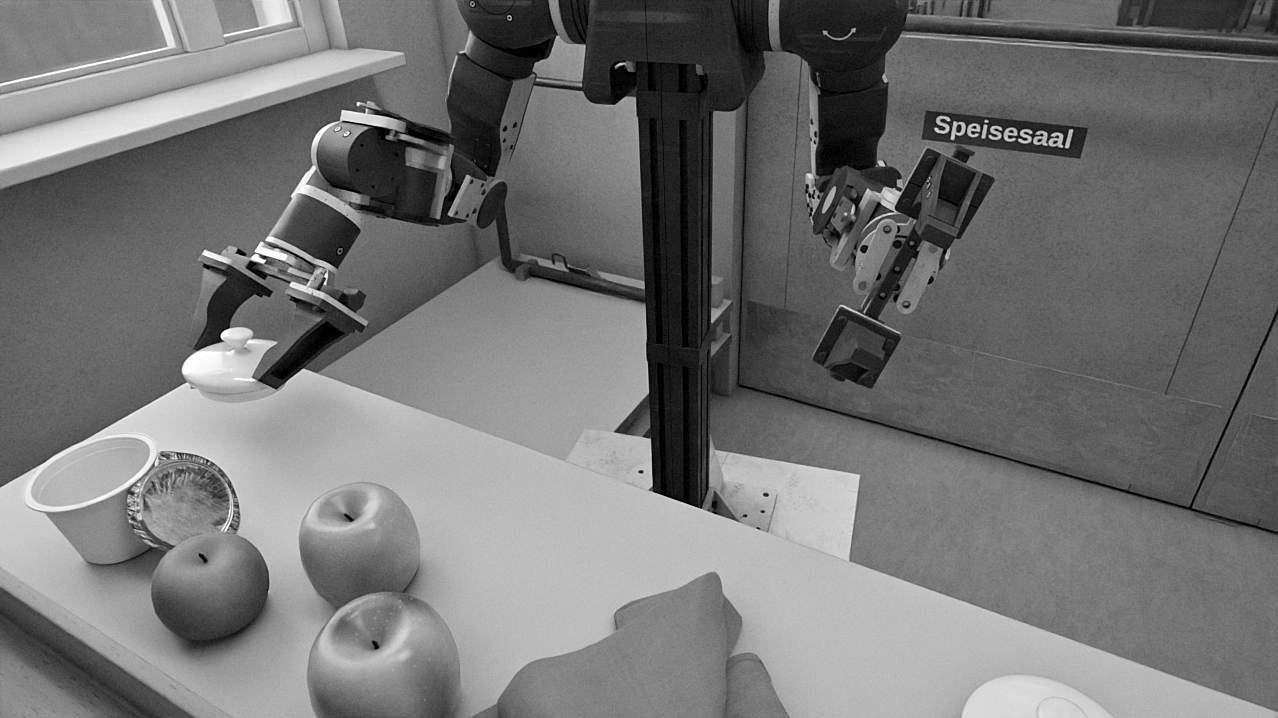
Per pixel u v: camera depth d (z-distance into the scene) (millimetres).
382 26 1895
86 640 390
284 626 467
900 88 1627
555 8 715
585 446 1272
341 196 660
